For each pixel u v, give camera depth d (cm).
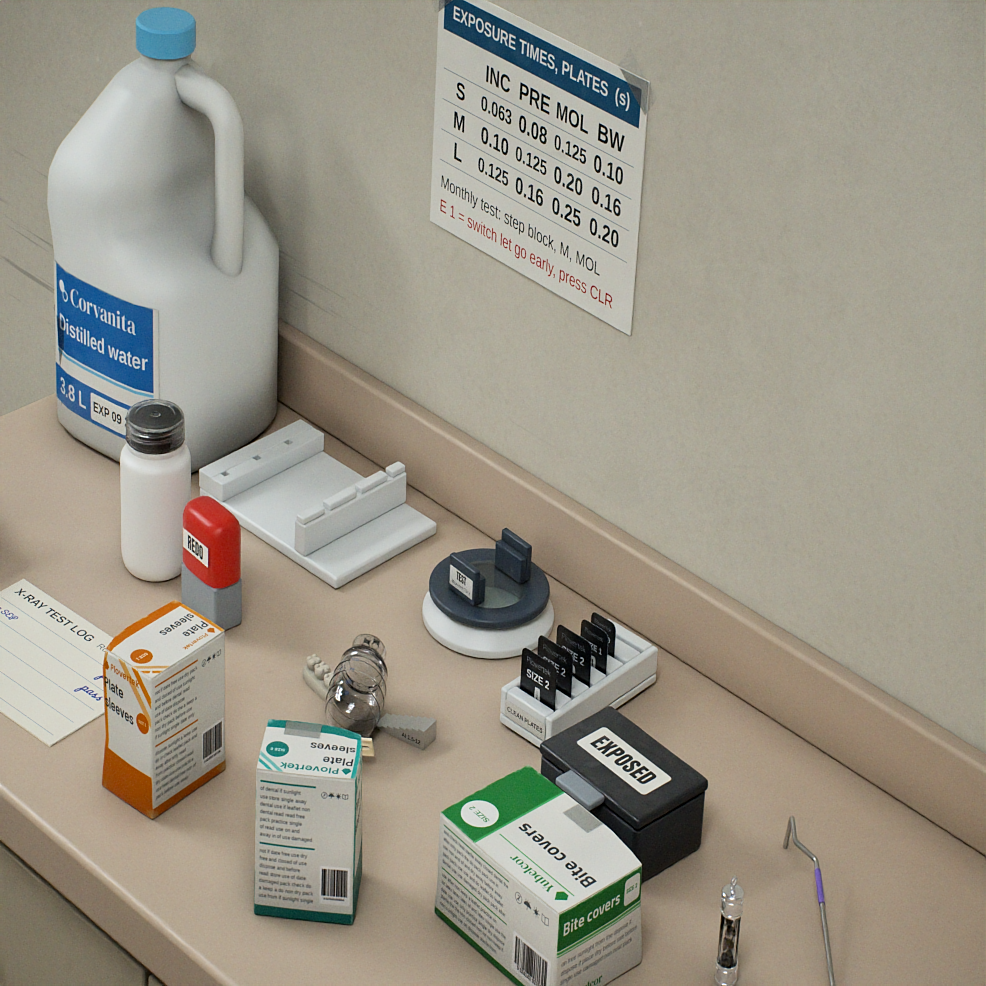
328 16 202.0
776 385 179.0
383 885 168.2
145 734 169.9
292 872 163.7
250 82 210.5
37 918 177.6
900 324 170.3
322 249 209.2
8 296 242.3
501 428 199.5
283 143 209.4
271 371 209.7
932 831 175.9
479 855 161.2
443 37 193.4
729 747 181.9
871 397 173.4
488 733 181.5
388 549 197.4
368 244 205.1
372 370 208.4
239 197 200.5
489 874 160.9
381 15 197.8
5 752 176.7
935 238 166.7
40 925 177.5
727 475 184.2
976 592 171.2
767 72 173.0
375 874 169.0
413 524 200.3
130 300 199.9
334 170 205.9
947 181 165.0
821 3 168.5
